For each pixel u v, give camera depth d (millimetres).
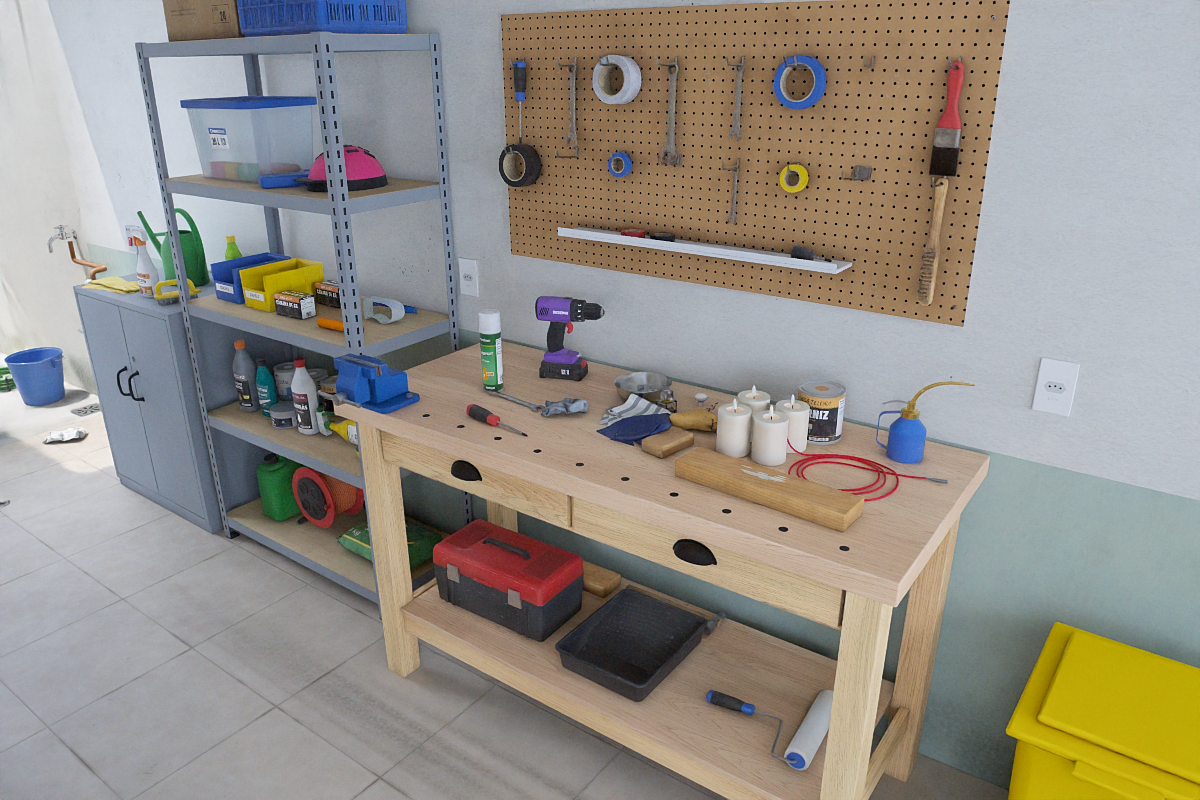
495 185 2564
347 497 3149
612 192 2297
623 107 2197
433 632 2460
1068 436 1821
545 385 2345
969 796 2146
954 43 1700
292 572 3132
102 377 3544
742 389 2272
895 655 2241
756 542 1604
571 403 2140
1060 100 1641
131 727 2394
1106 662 1679
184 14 2609
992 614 2046
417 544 2969
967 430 1949
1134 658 1688
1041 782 1554
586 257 2416
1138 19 1526
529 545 2485
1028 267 1768
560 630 2406
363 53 2723
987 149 1725
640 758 2286
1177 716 1534
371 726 2402
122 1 3456
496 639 2371
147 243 3927
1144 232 1624
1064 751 1491
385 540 2419
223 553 3254
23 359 4750
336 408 2284
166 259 3390
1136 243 1638
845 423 2087
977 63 1687
